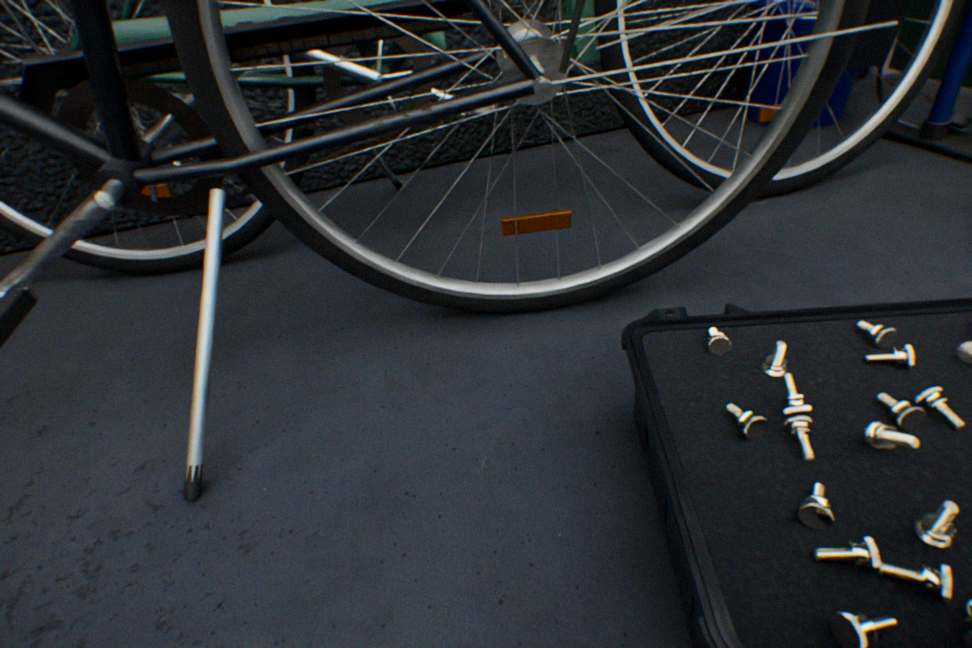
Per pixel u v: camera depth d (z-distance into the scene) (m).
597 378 0.652
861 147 0.986
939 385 0.427
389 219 1.104
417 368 0.704
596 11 0.812
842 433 0.399
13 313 0.552
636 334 0.519
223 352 0.780
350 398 0.670
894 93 0.974
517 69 0.526
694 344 0.500
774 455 0.390
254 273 0.971
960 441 0.383
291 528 0.524
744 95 1.494
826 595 0.308
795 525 0.344
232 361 0.760
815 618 0.299
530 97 0.546
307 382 0.704
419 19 0.565
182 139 1.156
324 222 0.651
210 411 0.678
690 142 1.286
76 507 0.574
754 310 0.729
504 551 0.481
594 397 0.626
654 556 0.462
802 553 0.329
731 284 0.785
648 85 1.400
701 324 0.521
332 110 0.605
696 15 0.812
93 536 0.541
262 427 0.644
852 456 0.382
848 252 0.821
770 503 0.359
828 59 0.564
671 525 0.426
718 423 0.420
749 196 0.668
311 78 0.841
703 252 0.867
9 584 0.506
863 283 0.752
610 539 0.479
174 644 0.444
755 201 0.996
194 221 1.208
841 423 0.407
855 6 0.528
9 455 0.650
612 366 0.667
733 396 0.441
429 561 0.481
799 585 0.314
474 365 0.696
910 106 1.330
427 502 0.532
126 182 0.564
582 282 0.748
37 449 0.654
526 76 0.501
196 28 0.491
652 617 0.422
